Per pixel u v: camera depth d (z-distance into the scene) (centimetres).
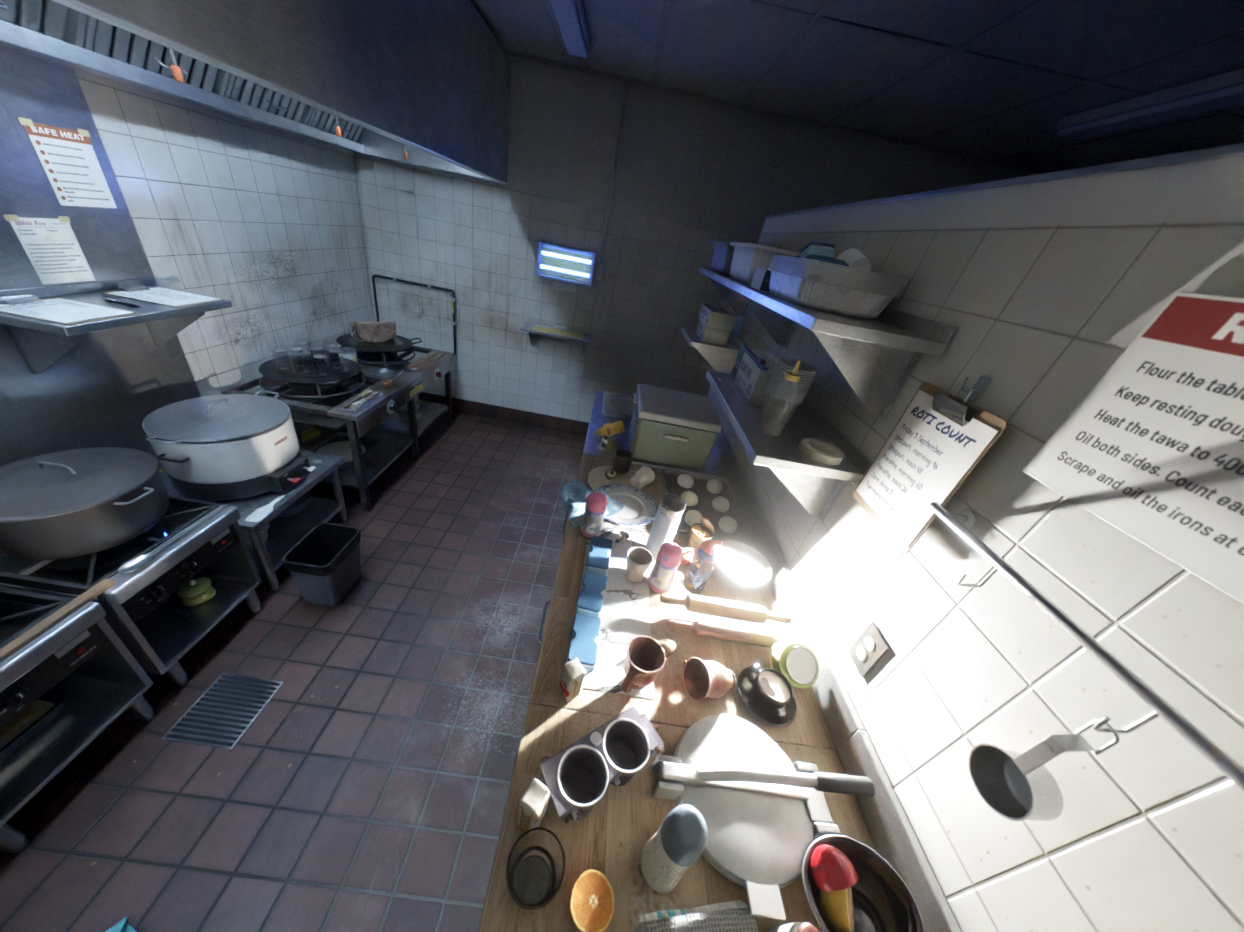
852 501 105.0
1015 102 191.8
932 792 70.4
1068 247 64.4
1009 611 63.4
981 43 154.4
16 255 140.3
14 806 110.4
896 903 65.2
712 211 300.5
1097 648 48.4
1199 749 39.6
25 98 136.0
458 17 177.1
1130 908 45.6
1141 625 48.8
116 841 119.0
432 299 345.0
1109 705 50.3
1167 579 47.3
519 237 316.7
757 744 85.1
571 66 258.4
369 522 249.1
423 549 237.8
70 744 123.4
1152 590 48.4
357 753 147.6
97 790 127.4
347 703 161.0
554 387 380.8
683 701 95.0
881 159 279.1
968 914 61.6
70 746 123.0
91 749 135.5
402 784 142.2
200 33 80.2
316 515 227.2
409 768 146.6
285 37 98.3
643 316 342.6
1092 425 56.6
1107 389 55.7
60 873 112.1
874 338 83.7
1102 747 45.4
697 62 218.3
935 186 285.2
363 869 123.0
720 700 96.9
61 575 138.8
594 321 347.0
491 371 376.0
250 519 175.1
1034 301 68.2
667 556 115.2
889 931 64.3
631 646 93.4
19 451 149.7
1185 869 42.4
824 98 230.0
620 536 142.6
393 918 115.8
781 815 74.7
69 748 122.6
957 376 80.4
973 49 159.0
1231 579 42.4
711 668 94.0
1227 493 43.7
